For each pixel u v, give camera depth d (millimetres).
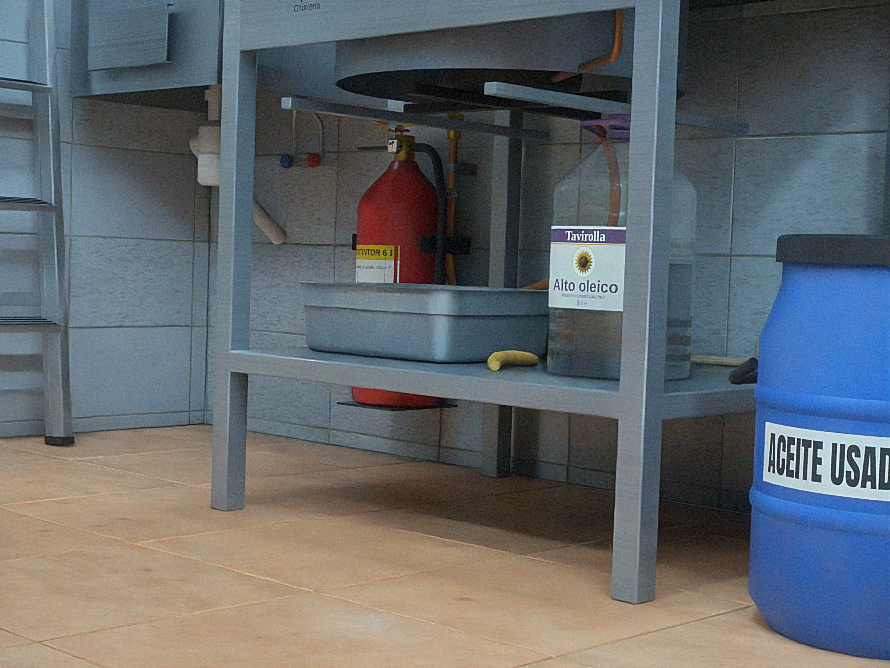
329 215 2927
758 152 2260
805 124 2205
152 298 3093
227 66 2118
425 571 1780
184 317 3155
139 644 1404
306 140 2971
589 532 2074
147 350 3092
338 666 1352
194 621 1498
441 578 1741
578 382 1766
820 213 2189
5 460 2571
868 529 1422
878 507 1420
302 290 2159
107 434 2978
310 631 1474
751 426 2274
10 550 1816
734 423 2295
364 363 1957
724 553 1956
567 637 1486
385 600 1620
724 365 2161
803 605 1468
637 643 1473
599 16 1895
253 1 2079
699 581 1775
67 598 1578
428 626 1510
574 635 1495
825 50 2181
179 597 1599
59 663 1331
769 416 1517
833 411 1438
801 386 1470
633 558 1638
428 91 1989
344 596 1632
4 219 2840
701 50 2328
